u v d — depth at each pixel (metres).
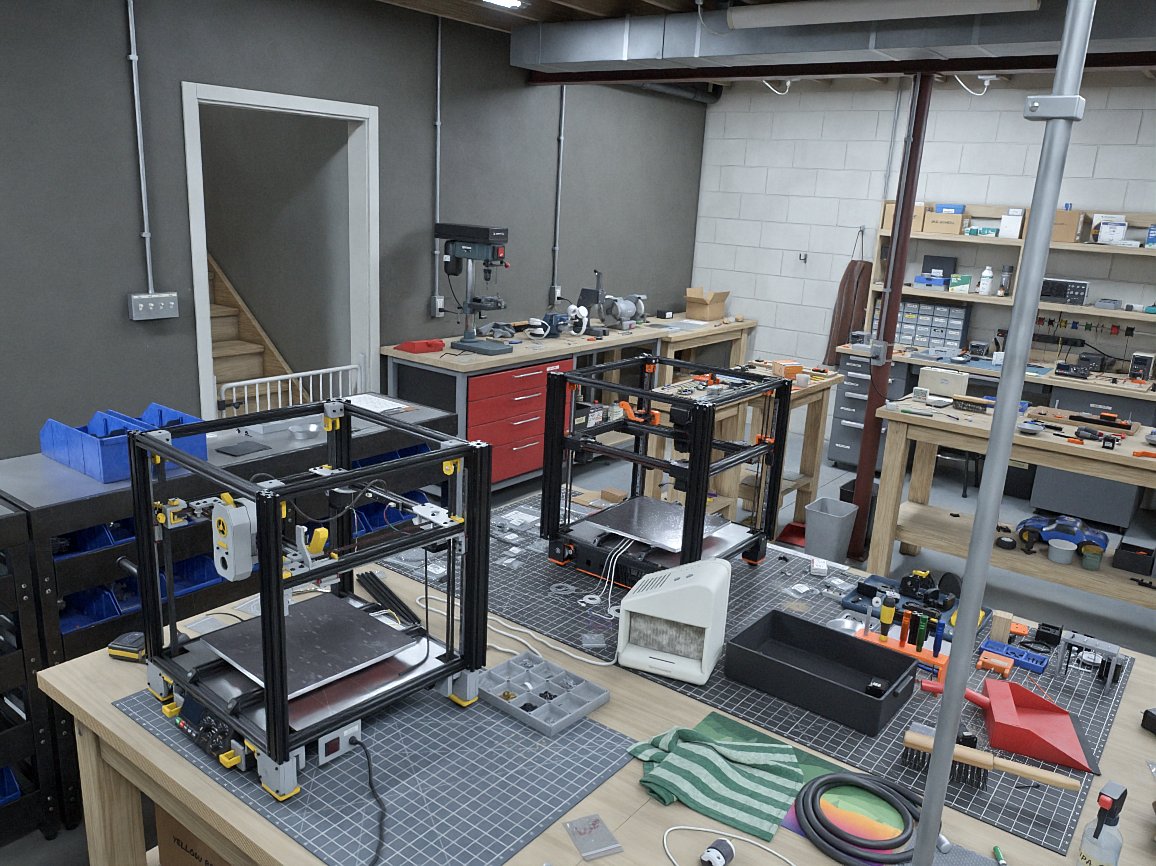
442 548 1.814
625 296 6.850
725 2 4.118
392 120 4.785
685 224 7.321
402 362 4.988
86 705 1.827
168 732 1.750
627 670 2.071
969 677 2.119
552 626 2.253
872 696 1.847
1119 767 1.810
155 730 1.754
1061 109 0.656
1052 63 3.882
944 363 5.734
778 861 1.503
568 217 6.116
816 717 1.921
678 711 1.920
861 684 2.050
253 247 5.465
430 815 1.562
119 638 2.015
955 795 1.691
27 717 2.403
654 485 4.364
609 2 4.409
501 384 4.967
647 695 1.975
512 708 1.860
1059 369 5.444
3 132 3.375
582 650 2.145
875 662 2.072
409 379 5.038
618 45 4.401
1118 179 5.630
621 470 6.071
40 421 3.688
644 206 6.806
